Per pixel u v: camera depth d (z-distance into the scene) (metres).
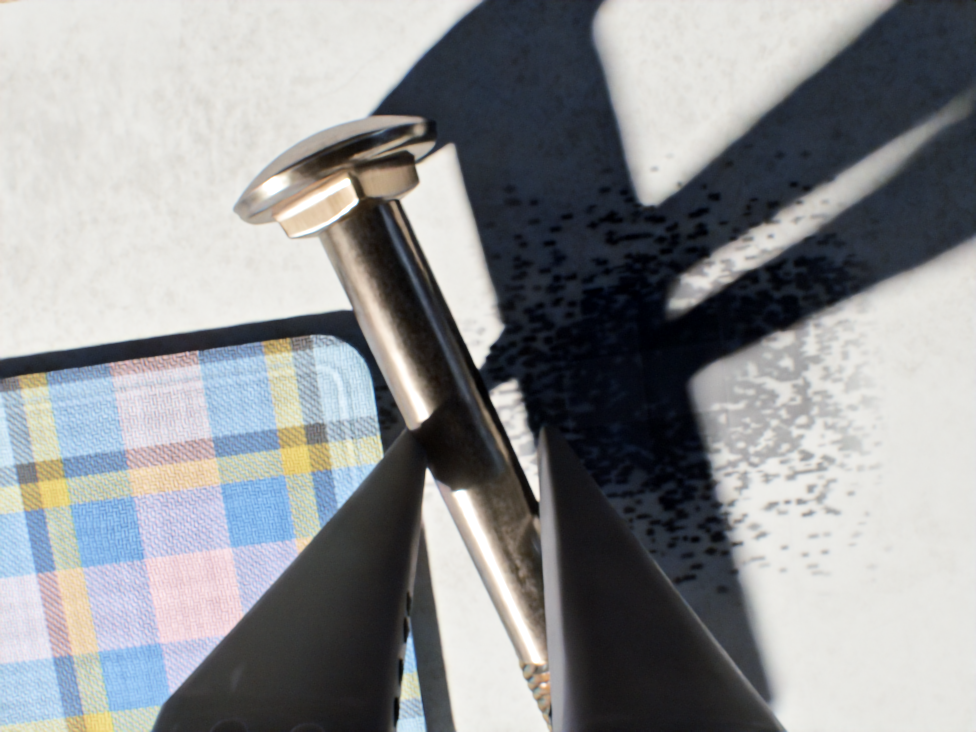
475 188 0.179
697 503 0.185
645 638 0.118
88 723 0.187
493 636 0.189
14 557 0.184
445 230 0.180
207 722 0.098
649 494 0.185
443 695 0.190
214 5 0.176
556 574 0.134
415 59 0.177
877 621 0.187
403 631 0.120
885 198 0.179
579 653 0.115
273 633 0.112
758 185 0.179
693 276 0.180
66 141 0.179
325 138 0.142
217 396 0.180
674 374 0.182
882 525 0.185
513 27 0.176
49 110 0.179
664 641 0.118
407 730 0.187
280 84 0.178
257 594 0.184
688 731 0.103
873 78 0.177
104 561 0.184
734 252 0.180
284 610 0.116
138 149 0.179
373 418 0.180
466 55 0.177
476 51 0.177
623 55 0.177
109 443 0.182
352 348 0.179
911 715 0.189
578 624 0.120
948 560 0.186
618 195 0.179
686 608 0.125
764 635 0.188
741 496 0.185
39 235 0.181
